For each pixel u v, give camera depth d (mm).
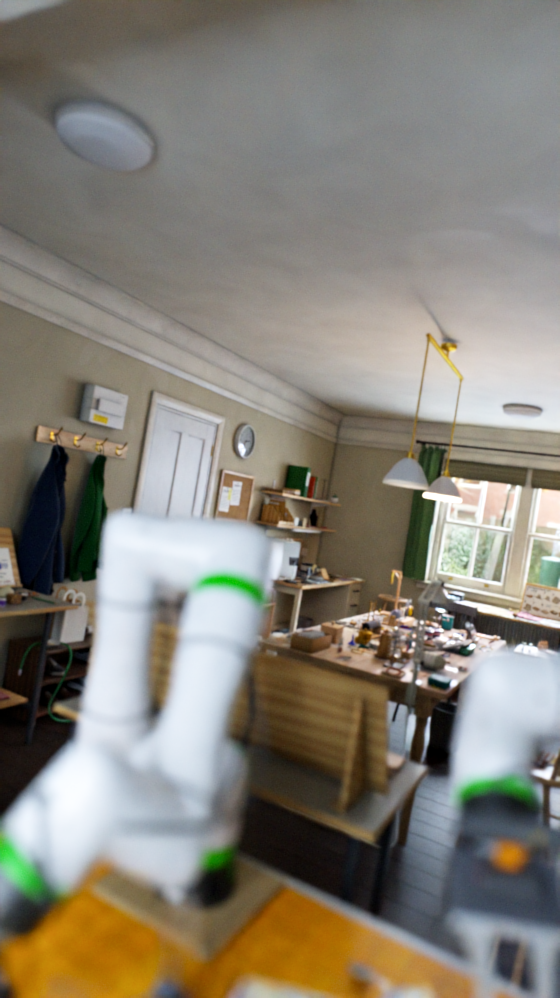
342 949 1044
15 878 639
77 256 3439
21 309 3457
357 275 3054
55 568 3694
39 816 646
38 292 3540
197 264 3263
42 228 3112
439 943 2242
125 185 2509
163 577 1056
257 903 1102
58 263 3537
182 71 1761
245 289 3532
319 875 2543
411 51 1545
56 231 3122
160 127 2058
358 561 7298
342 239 2680
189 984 917
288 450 6503
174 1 1509
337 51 1587
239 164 2209
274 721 1687
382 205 2332
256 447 5918
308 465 6977
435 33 1476
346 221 2508
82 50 1740
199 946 974
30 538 3586
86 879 1116
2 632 3640
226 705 873
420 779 1786
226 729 862
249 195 2424
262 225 2671
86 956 937
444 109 1740
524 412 5313
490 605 6601
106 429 4158
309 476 6472
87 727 1089
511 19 1399
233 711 1754
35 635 3861
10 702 3254
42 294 3566
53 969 902
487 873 726
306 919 1106
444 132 1841
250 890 1136
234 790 1089
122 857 694
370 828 1431
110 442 4186
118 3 1544
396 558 7099
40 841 632
